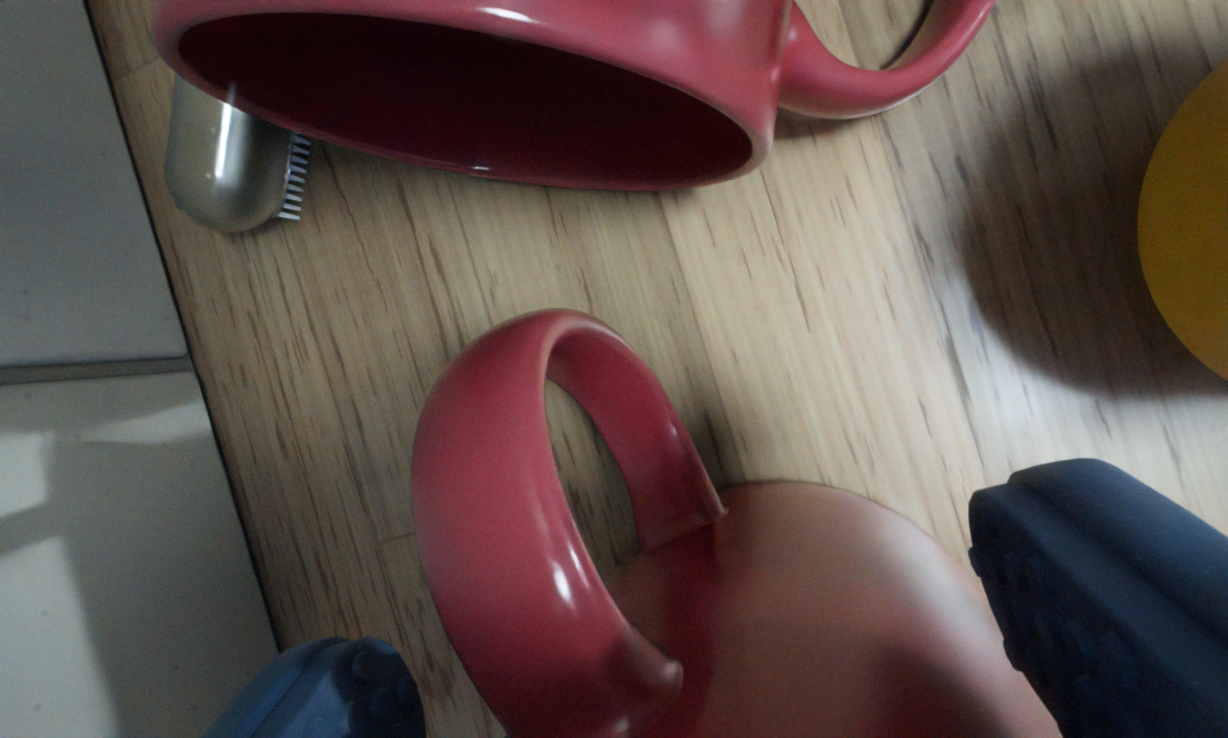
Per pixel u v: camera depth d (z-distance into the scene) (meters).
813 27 0.125
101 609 0.122
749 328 0.131
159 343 0.150
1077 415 0.119
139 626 0.128
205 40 0.089
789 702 0.053
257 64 0.102
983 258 0.121
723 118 0.111
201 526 0.147
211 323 0.159
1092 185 0.117
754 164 0.097
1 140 0.130
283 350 0.155
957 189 0.121
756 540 0.095
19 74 0.137
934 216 0.123
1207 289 0.086
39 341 0.126
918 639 0.067
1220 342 0.090
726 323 0.132
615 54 0.063
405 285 0.147
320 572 0.157
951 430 0.124
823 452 0.130
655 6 0.064
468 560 0.055
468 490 0.056
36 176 0.134
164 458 0.143
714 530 0.105
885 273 0.125
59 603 0.116
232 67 0.097
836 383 0.128
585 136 0.133
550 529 0.054
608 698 0.054
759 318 0.131
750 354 0.131
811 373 0.129
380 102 0.123
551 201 0.138
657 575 0.093
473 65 0.131
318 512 0.156
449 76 0.130
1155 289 0.098
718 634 0.067
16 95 0.135
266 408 0.157
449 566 0.056
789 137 0.127
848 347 0.127
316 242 0.151
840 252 0.127
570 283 0.139
